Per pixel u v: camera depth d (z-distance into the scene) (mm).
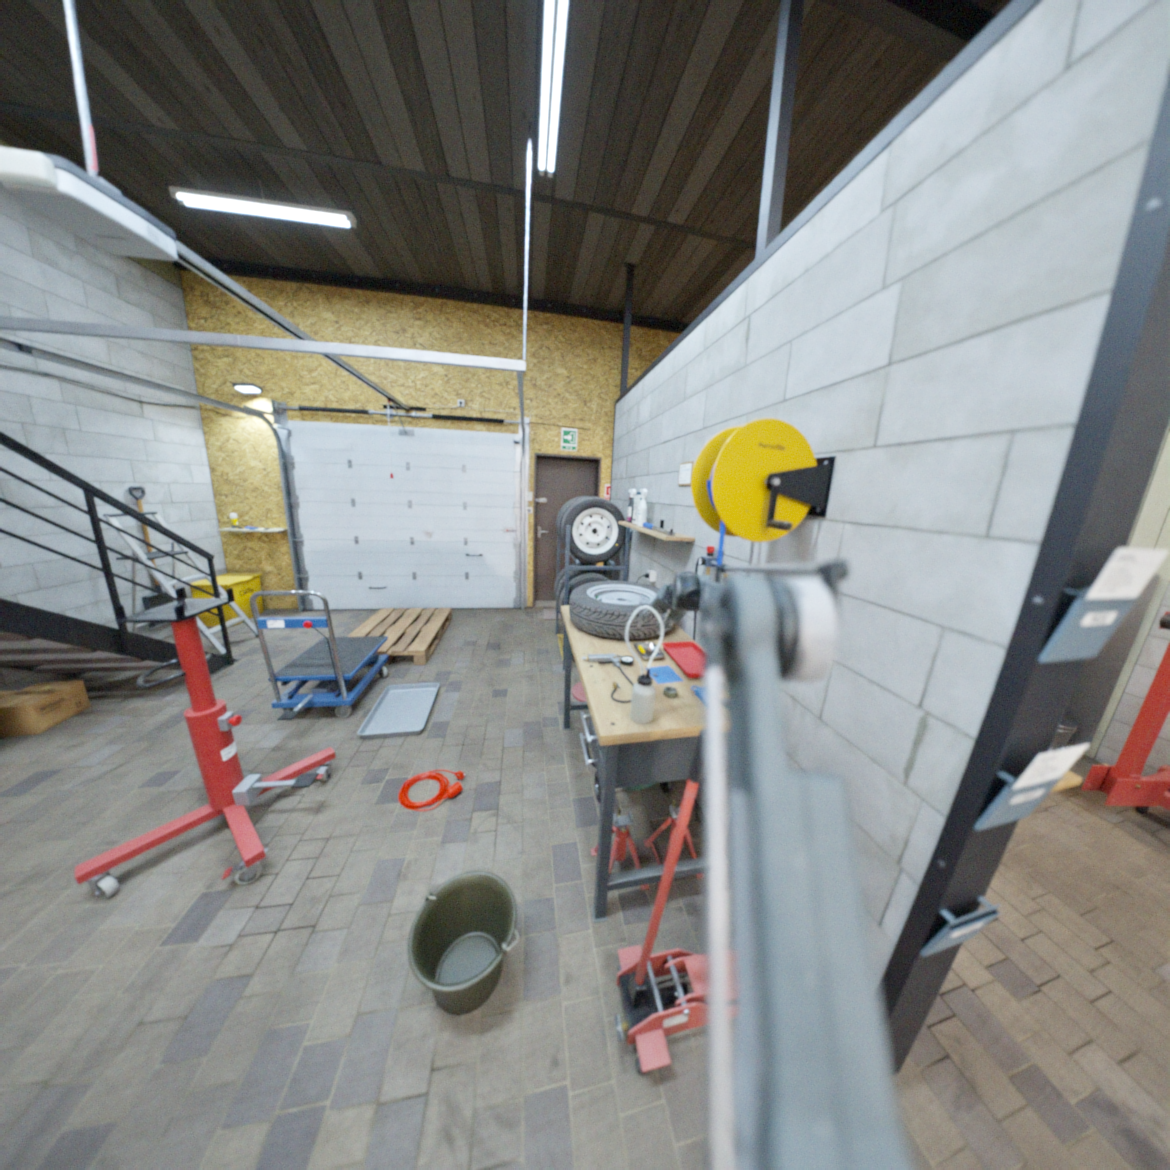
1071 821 1688
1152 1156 740
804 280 1081
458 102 1767
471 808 1684
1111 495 515
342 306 3622
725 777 1535
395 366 3857
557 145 1996
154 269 3018
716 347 1621
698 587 902
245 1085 808
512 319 3989
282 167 2270
